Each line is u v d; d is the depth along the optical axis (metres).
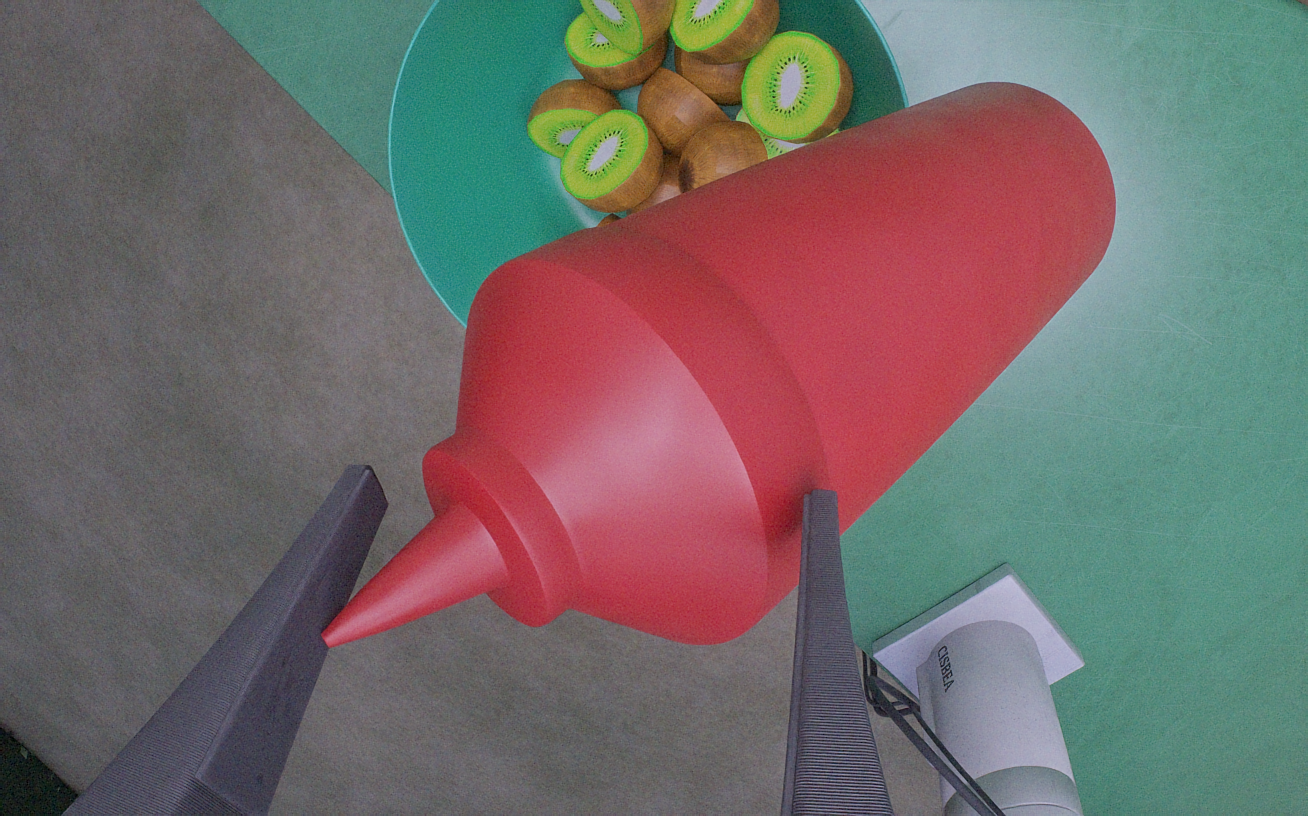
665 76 0.395
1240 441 0.472
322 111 0.485
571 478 0.116
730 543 0.115
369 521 0.126
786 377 0.117
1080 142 0.204
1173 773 0.624
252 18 0.462
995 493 0.525
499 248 0.443
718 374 0.111
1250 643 0.544
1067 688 0.593
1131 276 0.442
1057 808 0.397
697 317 0.114
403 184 0.382
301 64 0.472
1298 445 0.464
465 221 0.426
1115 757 0.623
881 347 0.133
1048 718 0.468
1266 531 0.498
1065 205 0.187
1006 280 0.163
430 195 0.402
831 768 0.079
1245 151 0.391
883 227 0.144
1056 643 0.553
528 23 0.400
